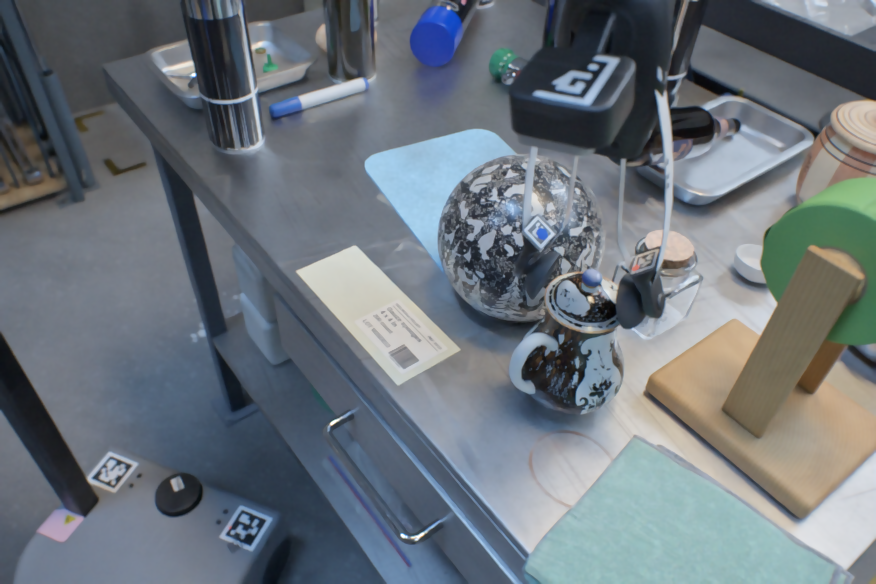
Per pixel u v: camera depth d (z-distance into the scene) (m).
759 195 0.807
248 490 1.364
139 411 1.484
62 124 1.861
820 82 2.599
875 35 0.951
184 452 1.418
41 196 1.980
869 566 1.299
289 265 0.699
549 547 0.493
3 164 2.004
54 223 1.900
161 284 1.751
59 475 1.060
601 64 0.351
